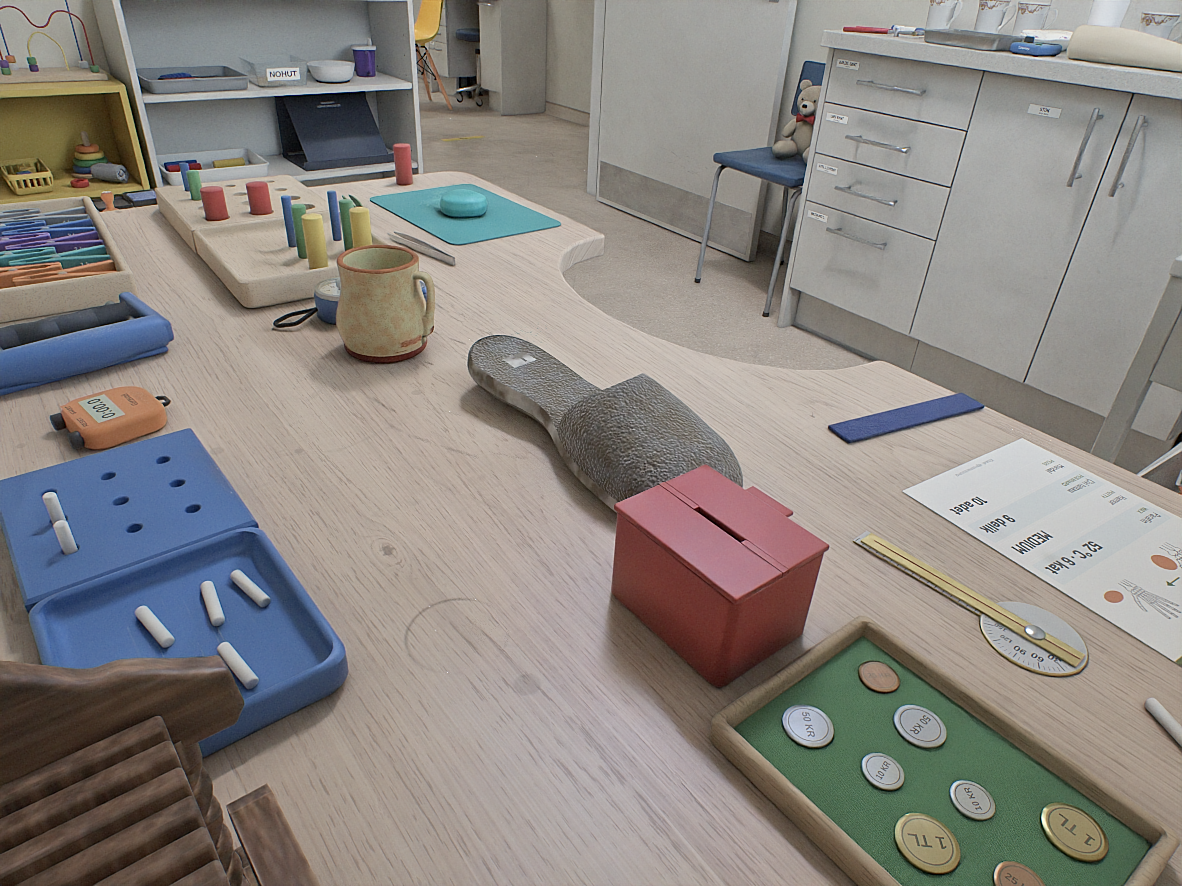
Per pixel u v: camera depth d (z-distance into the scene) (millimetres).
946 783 353
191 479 495
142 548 438
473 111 5785
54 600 403
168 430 582
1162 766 375
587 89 5431
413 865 318
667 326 2647
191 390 633
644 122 3470
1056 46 1831
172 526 455
